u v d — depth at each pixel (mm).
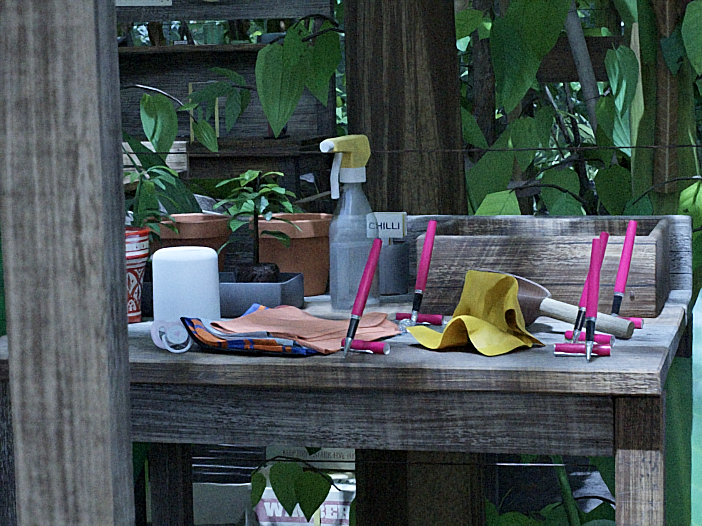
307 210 4043
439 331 2119
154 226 2308
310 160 6215
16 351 570
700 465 2339
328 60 2926
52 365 568
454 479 2791
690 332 2401
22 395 572
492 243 2220
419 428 1934
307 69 2957
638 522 1879
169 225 2368
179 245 2446
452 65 2757
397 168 2726
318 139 6228
